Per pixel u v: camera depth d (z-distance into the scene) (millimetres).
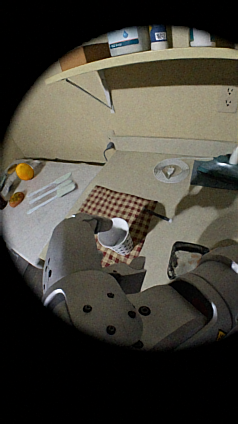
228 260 116
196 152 634
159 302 84
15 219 572
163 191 528
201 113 526
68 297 65
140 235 420
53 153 970
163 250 385
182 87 476
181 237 404
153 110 568
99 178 617
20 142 987
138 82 500
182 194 509
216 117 520
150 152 706
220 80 426
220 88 441
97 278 84
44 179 746
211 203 470
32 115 746
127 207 494
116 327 53
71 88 574
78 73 295
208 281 100
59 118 719
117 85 526
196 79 445
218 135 570
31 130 849
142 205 493
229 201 467
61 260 95
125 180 590
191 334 68
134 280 139
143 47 302
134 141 683
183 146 630
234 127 527
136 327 59
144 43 298
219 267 115
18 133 909
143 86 507
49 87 587
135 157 694
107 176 620
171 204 485
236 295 93
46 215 571
